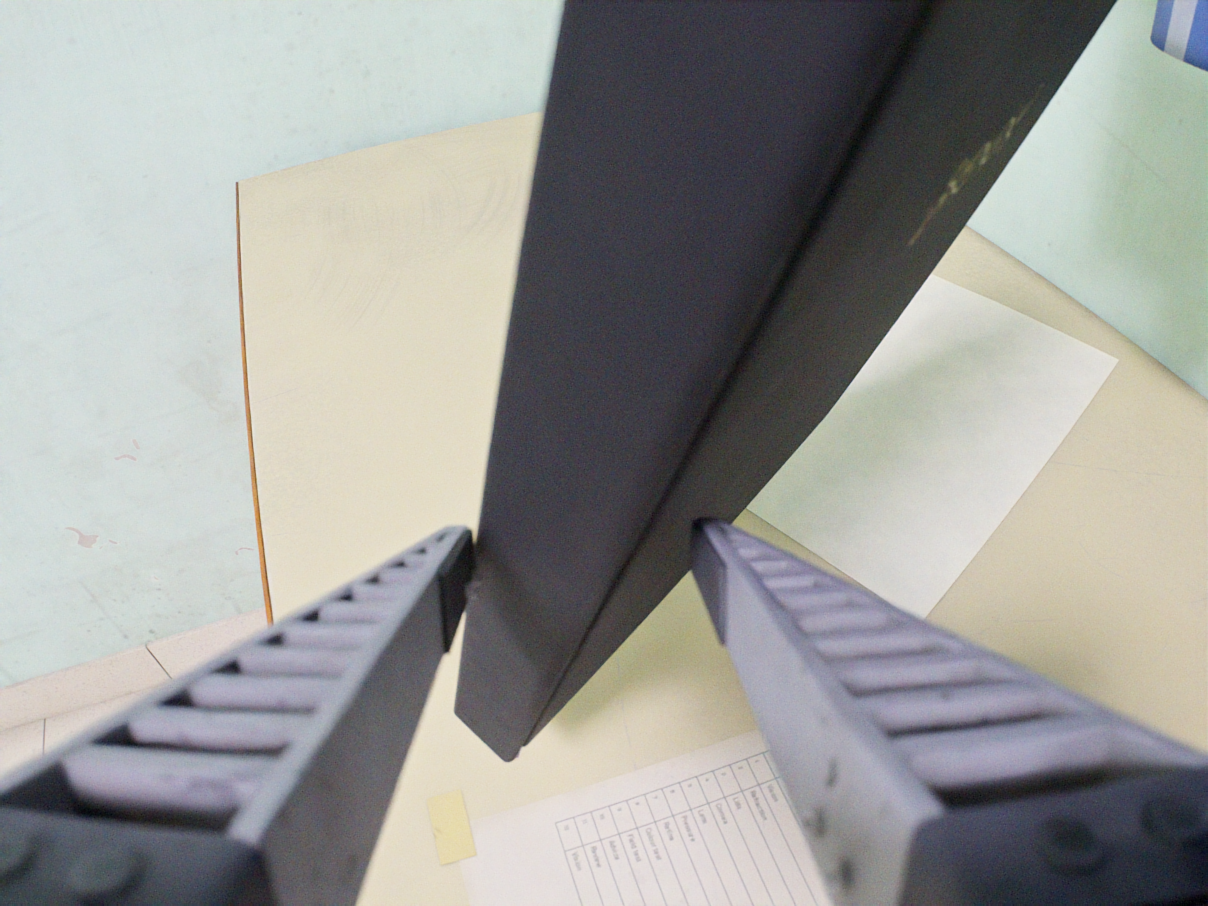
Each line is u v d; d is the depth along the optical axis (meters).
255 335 0.532
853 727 0.060
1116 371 0.464
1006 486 0.395
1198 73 0.377
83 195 0.705
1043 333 0.493
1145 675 0.308
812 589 0.098
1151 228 0.448
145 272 0.785
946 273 0.553
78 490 0.914
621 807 0.286
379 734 0.077
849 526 0.382
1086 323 0.503
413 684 0.093
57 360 0.800
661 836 0.277
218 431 0.949
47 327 0.771
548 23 0.787
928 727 0.064
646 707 0.317
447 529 0.141
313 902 0.053
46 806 0.052
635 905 0.258
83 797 0.054
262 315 0.551
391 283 0.571
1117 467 0.402
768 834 0.275
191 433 0.935
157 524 0.998
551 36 0.798
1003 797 0.056
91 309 0.783
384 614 0.095
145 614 1.088
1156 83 0.407
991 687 0.066
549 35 0.796
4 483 0.860
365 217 0.657
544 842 0.277
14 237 0.696
